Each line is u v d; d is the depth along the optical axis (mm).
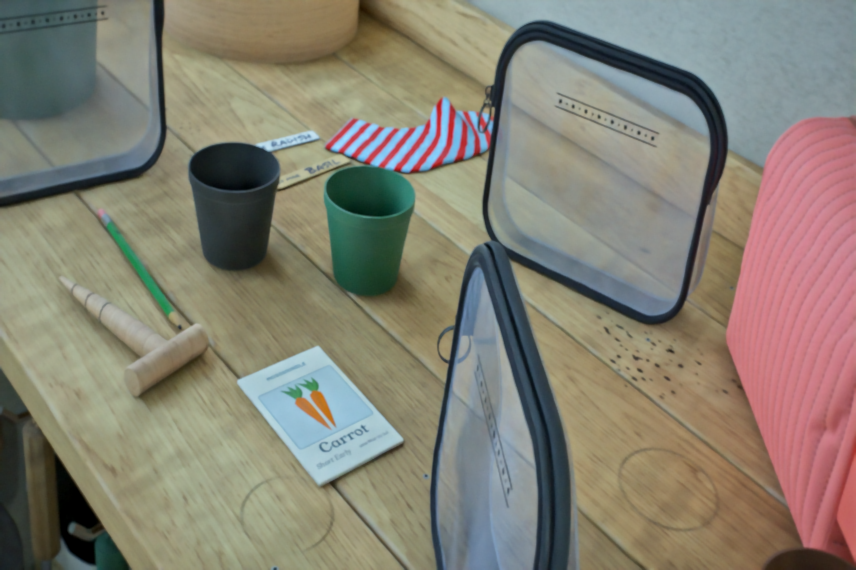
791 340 711
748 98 997
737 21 988
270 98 1166
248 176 923
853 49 906
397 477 720
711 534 711
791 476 708
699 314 919
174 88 1153
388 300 883
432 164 1072
